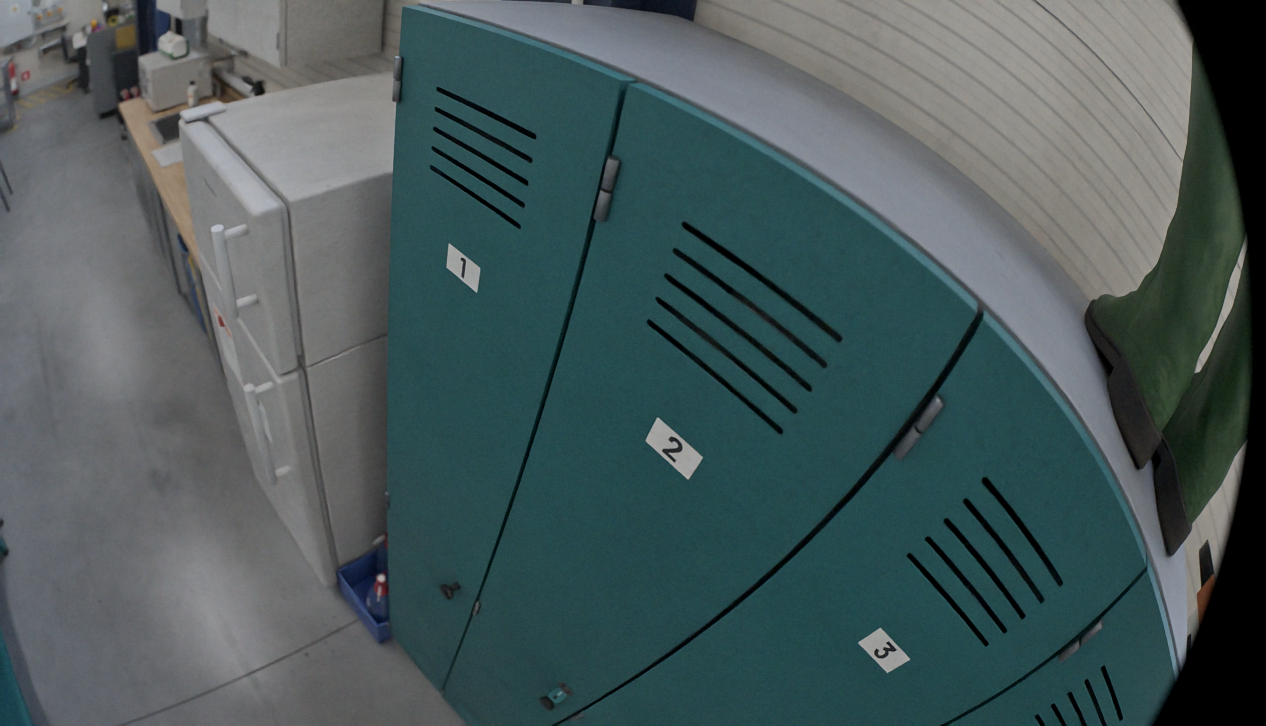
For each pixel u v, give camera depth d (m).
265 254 0.887
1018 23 0.277
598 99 0.359
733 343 0.344
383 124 1.109
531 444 0.601
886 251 0.230
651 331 0.403
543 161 0.428
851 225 0.245
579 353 0.478
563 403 0.520
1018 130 0.367
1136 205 0.170
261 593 1.766
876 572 0.278
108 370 2.433
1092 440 0.121
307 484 1.342
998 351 0.178
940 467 0.225
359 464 1.429
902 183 0.300
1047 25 0.223
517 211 0.475
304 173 0.926
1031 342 0.172
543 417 0.554
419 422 0.798
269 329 0.993
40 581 1.583
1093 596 0.088
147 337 2.625
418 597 1.172
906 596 0.254
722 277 0.335
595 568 0.571
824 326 0.463
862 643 0.292
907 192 0.287
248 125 1.086
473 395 0.648
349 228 0.965
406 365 0.763
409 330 0.719
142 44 4.032
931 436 0.229
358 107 1.179
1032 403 0.159
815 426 0.305
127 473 2.038
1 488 1.832
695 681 0.484
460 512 0.802
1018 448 0.170
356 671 1.599
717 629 0.436
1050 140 0.316
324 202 0.899
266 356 1.083
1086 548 0.107
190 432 2.239
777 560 0.359
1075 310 0.239
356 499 1.527
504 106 0.436
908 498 0.250
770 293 0.308
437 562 0.971
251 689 1.491
